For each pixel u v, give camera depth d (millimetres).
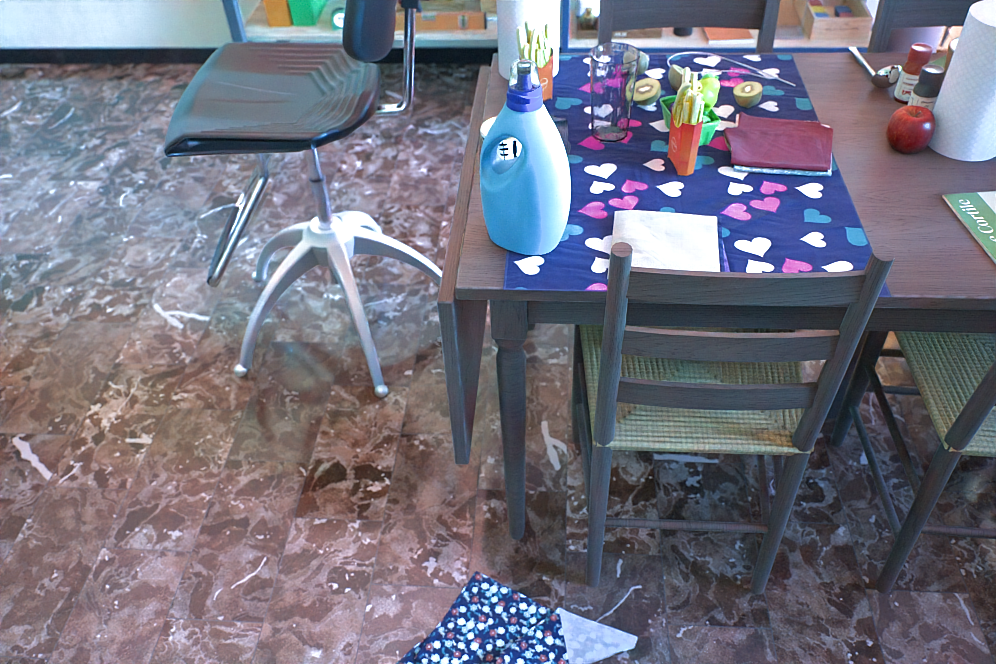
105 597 1720
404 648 1619
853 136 1509
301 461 1960
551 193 1197
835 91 1631
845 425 1880
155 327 2317
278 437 2015
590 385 1502
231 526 1836
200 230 2642
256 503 1878
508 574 1728
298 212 2696
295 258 2080
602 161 1475
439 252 2519
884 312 1288
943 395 1458
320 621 1666
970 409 1307
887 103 1590
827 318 1304
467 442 1503
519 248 1279
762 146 1477
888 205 1353
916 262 1247
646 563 1736
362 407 2076
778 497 1483
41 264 2542
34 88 3392
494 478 1906
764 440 1398
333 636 1642
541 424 2017
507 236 1274
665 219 1319
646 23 1828
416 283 2417
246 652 1624
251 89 1879
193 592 1722
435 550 1775
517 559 1753
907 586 1679
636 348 1215
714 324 1329
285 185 2813
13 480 1947
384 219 2652
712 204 1370
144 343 2272
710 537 1775
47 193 2826
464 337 1418
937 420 1419
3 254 2585
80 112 3232
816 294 1098
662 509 1830
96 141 3067
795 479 1435
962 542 1747
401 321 2301
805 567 1717
